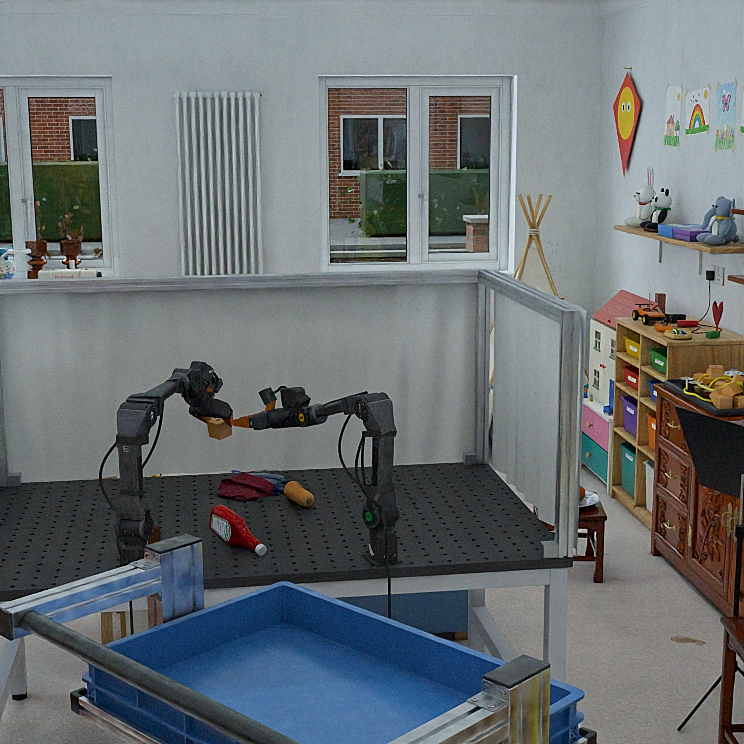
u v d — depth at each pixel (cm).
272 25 706.9
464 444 411.0
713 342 527.4
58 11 689.7
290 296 392.2
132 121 708.1
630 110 678.3
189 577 187.9
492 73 727.3
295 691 175.4
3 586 301.2
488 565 315.9
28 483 389.5
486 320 398.4
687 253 606.6
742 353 530.0
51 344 385.6
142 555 306.6
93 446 393.0
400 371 402.6
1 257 704.2
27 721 383.9
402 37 717.0
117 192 715.0
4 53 692.6
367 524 315.0
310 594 195.1
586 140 741.9
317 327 396.7
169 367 392.0
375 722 166.1
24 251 693.6
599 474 629.8
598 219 749.1
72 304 383.1
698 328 558.1
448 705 170.9
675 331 537.3
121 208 717.1
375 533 314.9
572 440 312.7
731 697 352.3
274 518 352.5
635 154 678.7
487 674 141.0
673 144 620.8
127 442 300.7
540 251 693.6
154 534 325.8
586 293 760.8
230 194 722.9
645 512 566.8
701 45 581.5
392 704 171.3
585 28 728.6
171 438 397.4
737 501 438.3
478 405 403.7
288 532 340.2
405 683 177.7
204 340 391.2
